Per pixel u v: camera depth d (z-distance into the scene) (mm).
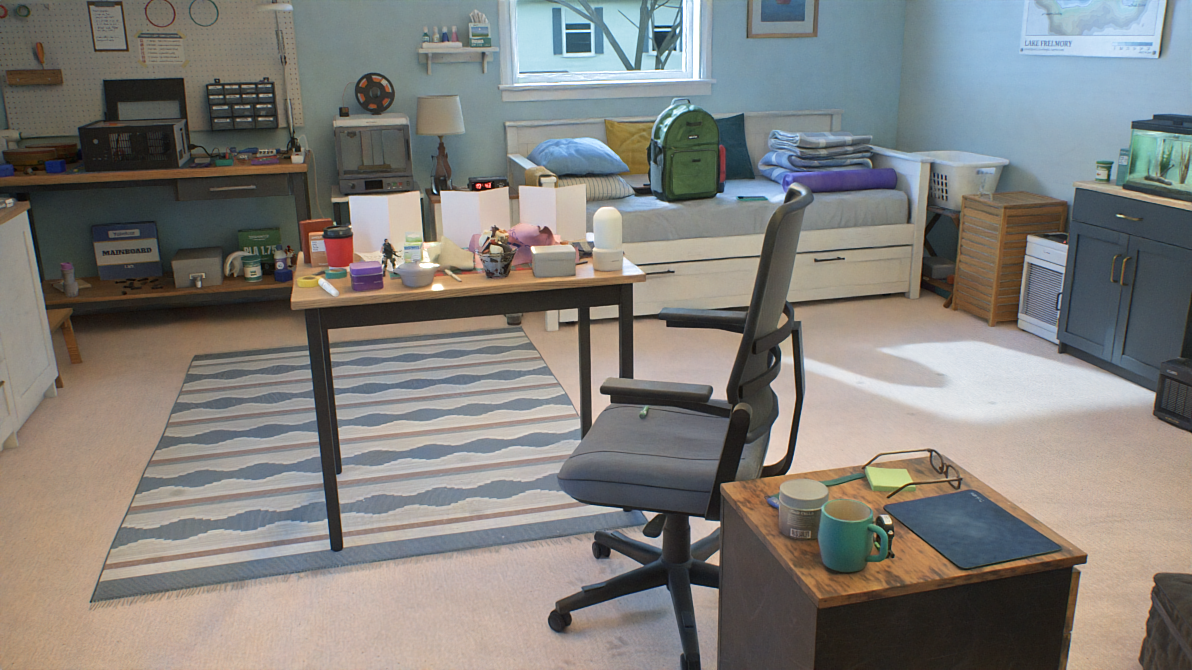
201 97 5057
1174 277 3688
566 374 4196
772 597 1648
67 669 2285
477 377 4162
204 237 5278
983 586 1548
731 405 2008
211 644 2371
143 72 4979
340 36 5162
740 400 2108
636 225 4800
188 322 5055
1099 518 2902
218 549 2800
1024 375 4092
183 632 2420
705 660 2280
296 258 5176
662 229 4840
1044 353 4361
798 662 1567
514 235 2866
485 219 3067
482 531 2876
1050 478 3162
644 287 4875
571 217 3154
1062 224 4686
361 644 2361
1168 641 2087
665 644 2342
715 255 4915
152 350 4611
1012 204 4589
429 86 5346
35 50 4812
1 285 3501
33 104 4876
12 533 2921
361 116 5061
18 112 4870
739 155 5624
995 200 4724
